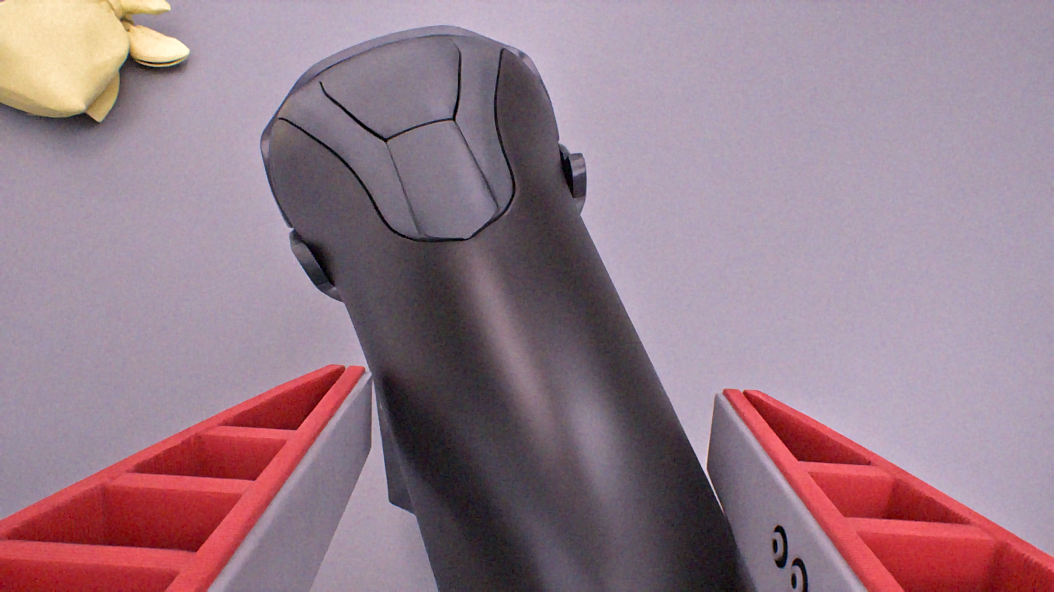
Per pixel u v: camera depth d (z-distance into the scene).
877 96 0.477
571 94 0.468
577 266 0.103
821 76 0.487
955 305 0.379
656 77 0.481
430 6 0.519
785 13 0.529
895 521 0.068
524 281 0.097
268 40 0.489
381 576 0.291
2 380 0.335
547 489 0.083
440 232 0.103
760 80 0.482
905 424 0.338
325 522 0.081
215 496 0.066
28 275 0.370
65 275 0.371
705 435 0.331
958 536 0.066
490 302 0.095
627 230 0.402
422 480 0.092
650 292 0.377
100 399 0.331
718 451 0.099
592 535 0.080
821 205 0.418
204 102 0.451
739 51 0.500
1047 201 0.426
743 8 0.530
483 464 0.086
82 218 0.393
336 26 0.501
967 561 0.066
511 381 0.089
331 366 0.102
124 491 0.066
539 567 0.080
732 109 0.464
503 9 0.519
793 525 0.071
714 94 0.472
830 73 0.489
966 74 0.494
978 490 0.320
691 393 0.344
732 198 0.419
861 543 0.063
